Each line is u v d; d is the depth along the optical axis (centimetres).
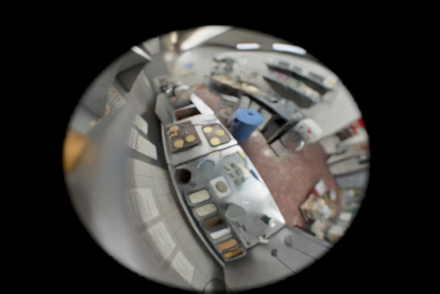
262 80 135.0
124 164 5.9
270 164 161.2
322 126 82.9
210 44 126.8
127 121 7.5
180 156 68.3
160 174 55.3
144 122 53.8
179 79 283.9
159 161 61.5
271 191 136.6
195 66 237.7
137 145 39.0
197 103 105.0
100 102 9.7
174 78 266.9
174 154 69.0
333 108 48.4
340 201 100.1
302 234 24.9
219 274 21.5
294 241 23.6
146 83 65.8
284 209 118.9
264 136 192.5
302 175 149.4
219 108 172.3
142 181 33.8
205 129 80.6
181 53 113.0
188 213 41.6
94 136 5.1
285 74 80.0
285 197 129.9
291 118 104.9
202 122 85.9
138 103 10.8
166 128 81.8
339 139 257.4
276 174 151.5
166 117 72.7
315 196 112.2
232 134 176.0
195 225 38.6
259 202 53.2
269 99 122.9
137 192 26.8
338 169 120.7
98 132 5.4
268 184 142.8
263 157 167.9
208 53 177.8
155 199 36.3
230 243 33.7
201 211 44.0
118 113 7.0
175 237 28.8
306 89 64.4
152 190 38.1
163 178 56.9
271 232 41.2
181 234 34.7
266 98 125.8
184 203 45.0
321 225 63.3
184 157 67.9
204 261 27.0
